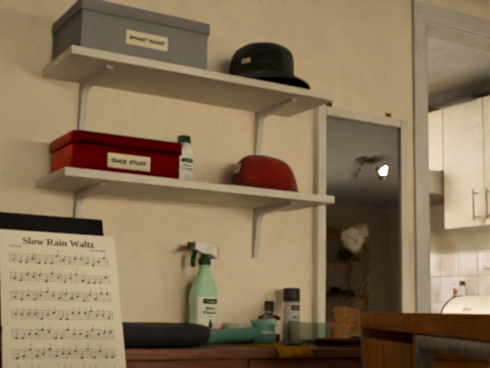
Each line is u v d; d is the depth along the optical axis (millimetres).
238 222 2313
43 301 1363
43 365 1313
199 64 2039
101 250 1463
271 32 2453
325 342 2002
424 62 2742
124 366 1380
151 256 2164
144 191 2048
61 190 2060
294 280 2386
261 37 2432
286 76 2102
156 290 2159
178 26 2016
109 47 1920
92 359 1358
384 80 2660
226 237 2287
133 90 2176
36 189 2028
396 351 1458
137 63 1948
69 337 1356
